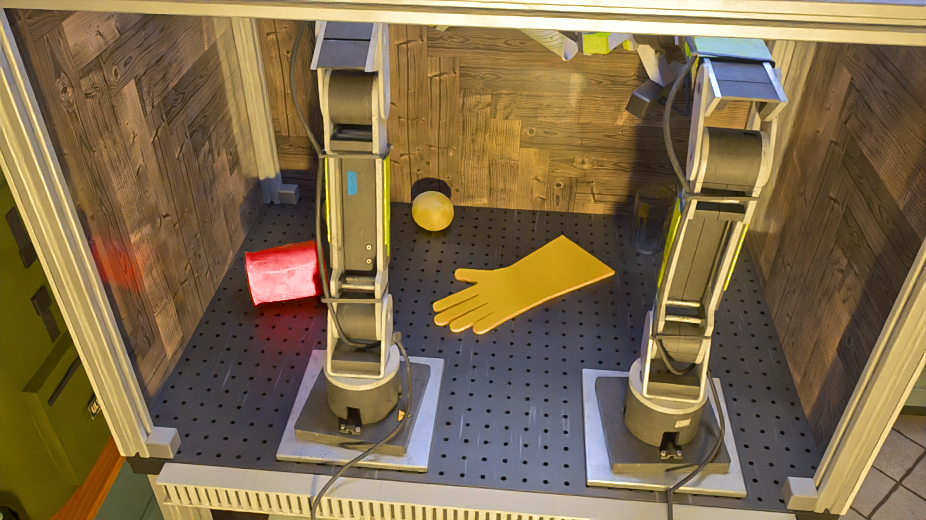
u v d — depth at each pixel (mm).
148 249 960
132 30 888
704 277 854
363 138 833
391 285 1202
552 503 892
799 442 962
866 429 800
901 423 2007
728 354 1086
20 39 693
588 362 1071
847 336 888
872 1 535
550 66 1208
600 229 1328
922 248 680
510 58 1206
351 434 934
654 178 1314
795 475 922
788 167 1119
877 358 755
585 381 1028
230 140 1208
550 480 913
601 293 1191
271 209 1369
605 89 1223
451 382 1038
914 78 771
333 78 804
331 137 828
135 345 942
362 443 930
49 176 700
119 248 890
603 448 939
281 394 1020
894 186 799
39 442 1168
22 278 1093
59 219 720
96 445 1268
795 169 1090
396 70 1236
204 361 1071
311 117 1302
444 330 1121
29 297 1109
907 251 764
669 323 880
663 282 781
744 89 666
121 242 893
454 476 917
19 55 648
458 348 1091
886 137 823
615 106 1239
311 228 1323
